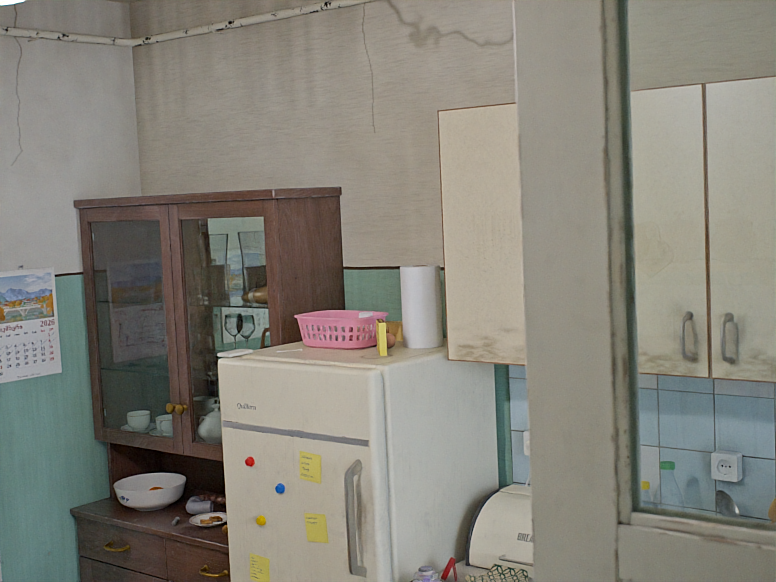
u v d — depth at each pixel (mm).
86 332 3931
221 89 3793
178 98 3934
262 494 2981
